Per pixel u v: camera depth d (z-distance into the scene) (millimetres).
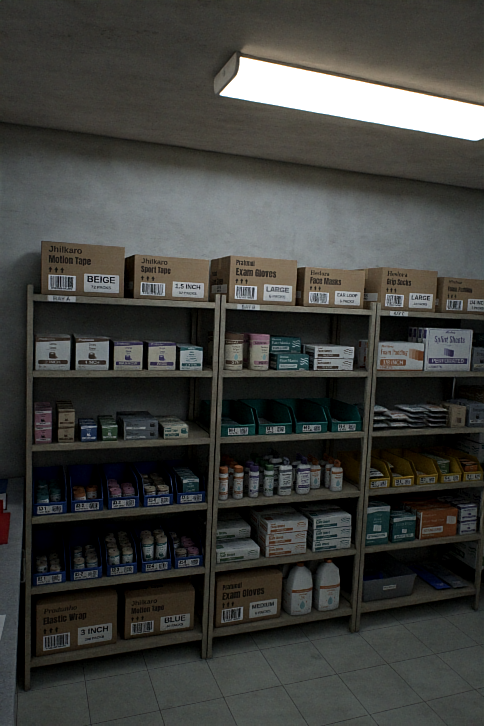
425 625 3432
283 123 2669
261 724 2557
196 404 3291
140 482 2915
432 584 3629
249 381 3442
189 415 3283
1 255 2902
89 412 3137
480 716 2670
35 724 2497
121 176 3061
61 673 2845
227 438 2924
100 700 2665
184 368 2832
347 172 3516
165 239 3178
